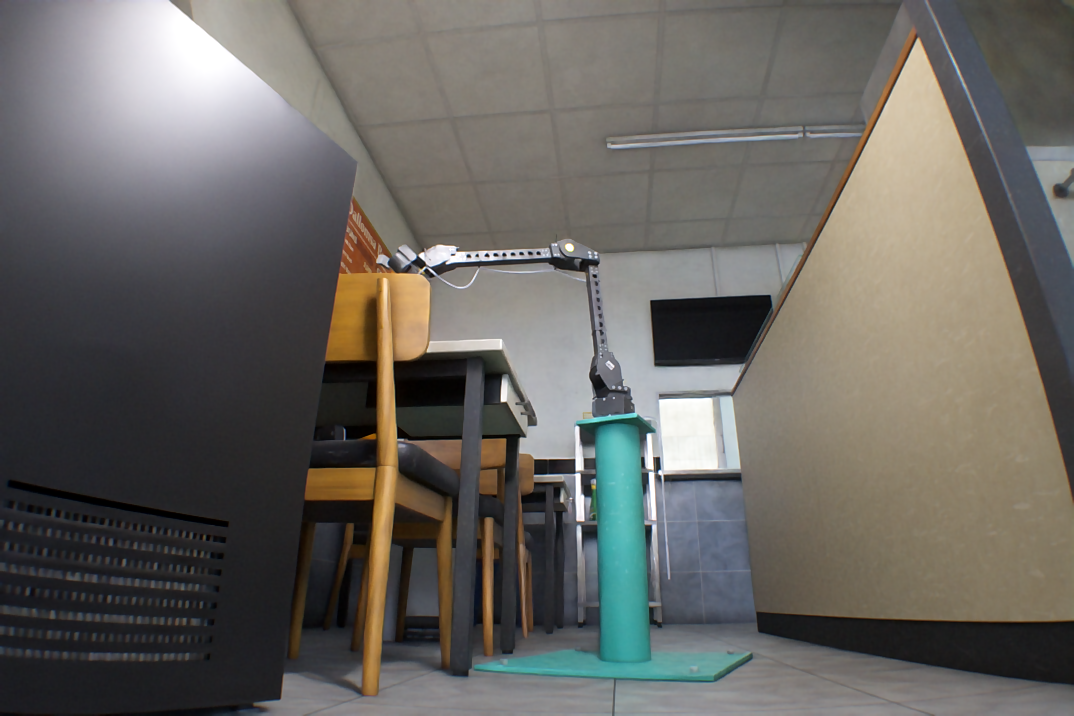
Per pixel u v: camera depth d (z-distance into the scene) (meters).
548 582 2.899
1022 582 0.851
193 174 0.787
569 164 3.898
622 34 2.980
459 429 1.845
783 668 1.275
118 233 0.678
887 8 2.761
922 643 1.176
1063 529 0.762
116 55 0.700
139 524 0.657
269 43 2.616
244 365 0.816
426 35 2.980
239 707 0.736
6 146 0.568
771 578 2.435
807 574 1.959
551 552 2.953
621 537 1.507
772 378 2.348
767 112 3.455
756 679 1.122
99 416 0.625
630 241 4.730
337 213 1.039
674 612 3.771
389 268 1.742
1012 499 0.886
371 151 3.776
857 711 0.747
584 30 2.961
